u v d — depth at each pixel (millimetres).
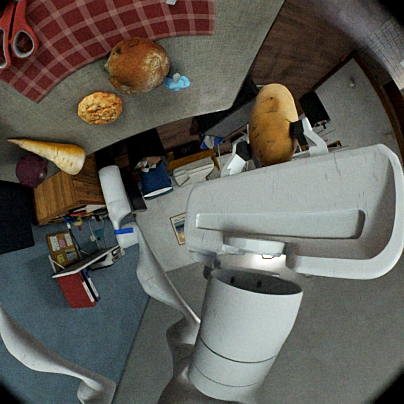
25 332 115
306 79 1249
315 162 77
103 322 1104
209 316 81
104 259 1350
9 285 376
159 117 371
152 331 1530
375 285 697
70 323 721
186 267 3579
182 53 189
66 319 708
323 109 1567
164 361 993
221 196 140
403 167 601
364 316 534
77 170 306
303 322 946
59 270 916
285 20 475
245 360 57
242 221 115
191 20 124
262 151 127
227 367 57
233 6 103
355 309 673
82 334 760
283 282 110
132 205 1357
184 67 225
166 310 1990
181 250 3687
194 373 67
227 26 144
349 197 55
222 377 55
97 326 990
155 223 3669
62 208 841
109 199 522
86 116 223
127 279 2086
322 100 1406
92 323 956
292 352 695
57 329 564
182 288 2590
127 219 3103
